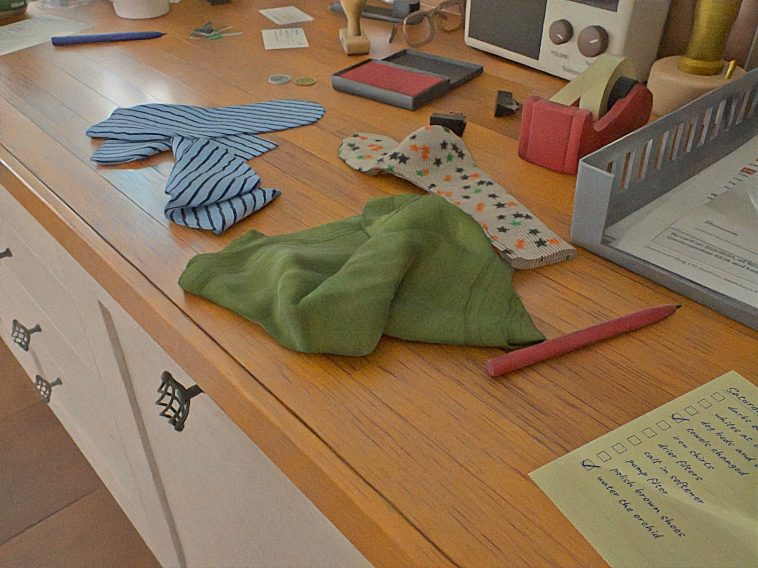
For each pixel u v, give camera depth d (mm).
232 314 426
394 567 312
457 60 794
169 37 891
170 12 987
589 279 457
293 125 658
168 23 942
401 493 319
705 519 308
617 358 394
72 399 1048
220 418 506
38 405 1623
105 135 627
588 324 419
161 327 439
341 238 493
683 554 294
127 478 956
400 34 904
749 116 635
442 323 401
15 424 1575
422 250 426
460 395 370
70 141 632
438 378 380
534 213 527
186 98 719
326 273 437
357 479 325
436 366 388
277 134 646
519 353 383
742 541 299
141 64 805
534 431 349
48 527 1358
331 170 586
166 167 590
